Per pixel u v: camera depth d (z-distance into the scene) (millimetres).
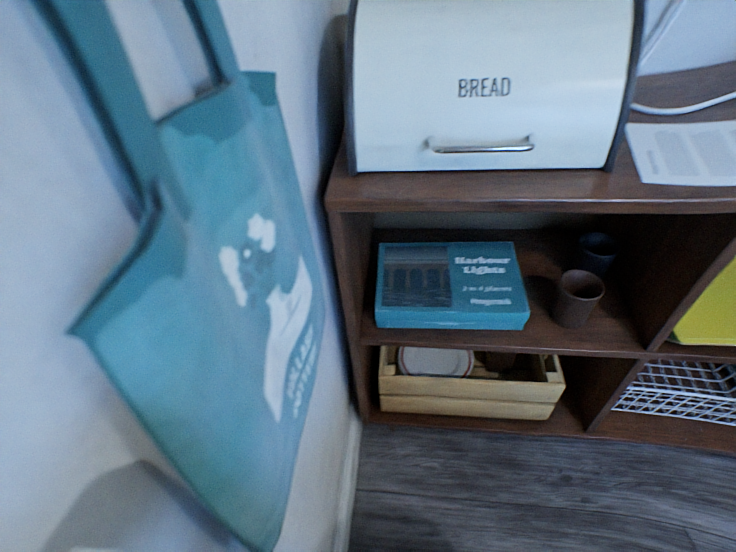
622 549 917
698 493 984
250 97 309
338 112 770
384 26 510
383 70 505
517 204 509
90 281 196
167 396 206
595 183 513
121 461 221
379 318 772
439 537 954
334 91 729
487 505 991
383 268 832
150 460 246
